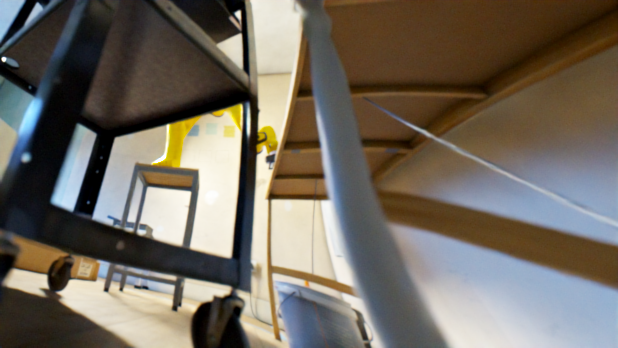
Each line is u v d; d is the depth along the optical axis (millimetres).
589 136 598
